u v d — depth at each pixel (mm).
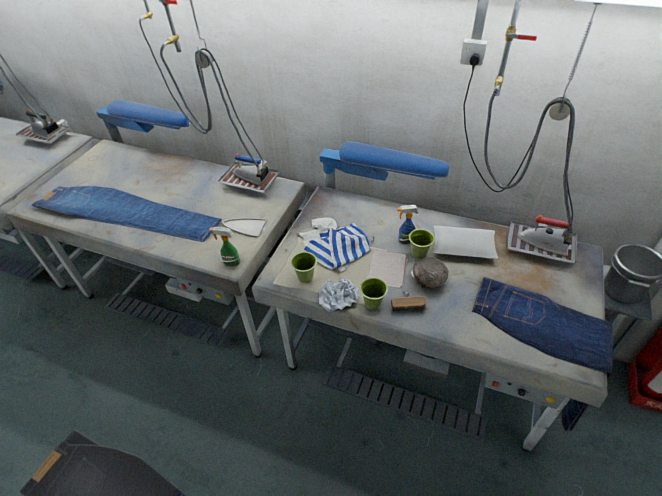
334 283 2040
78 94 3287
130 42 2778
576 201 2391
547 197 2439
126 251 2304
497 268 2094
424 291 2017
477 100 2218
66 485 1670
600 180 2263
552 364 1743
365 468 2303
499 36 1986
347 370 2611
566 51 1928
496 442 2366
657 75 1865
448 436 2398
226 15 2410
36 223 2476
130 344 2883
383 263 2138
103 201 2545
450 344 1827
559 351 1770
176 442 2435
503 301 1948
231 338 2883
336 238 2203
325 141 2740
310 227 2341
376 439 2402
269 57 2487
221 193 2570
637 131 2041
